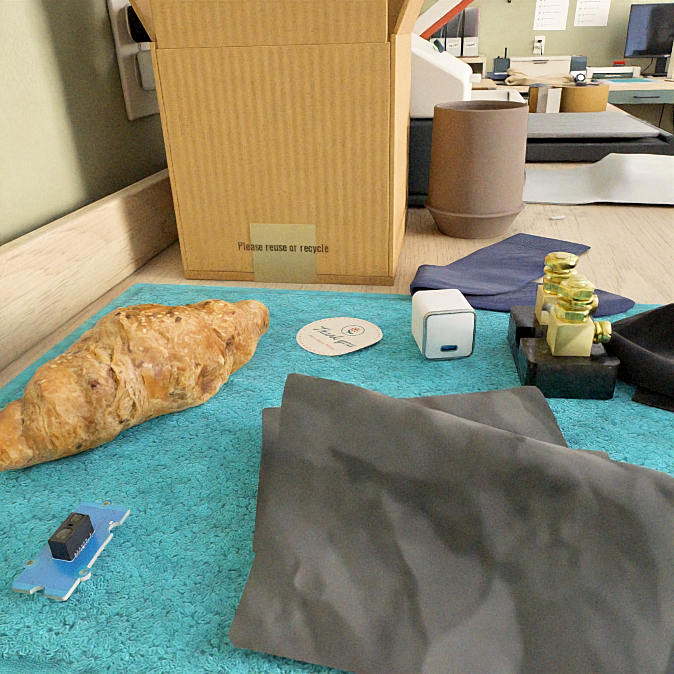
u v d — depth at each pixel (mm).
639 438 263
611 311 375
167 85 403
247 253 447
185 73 397
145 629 186
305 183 417
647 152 782
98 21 478
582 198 629
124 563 210
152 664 176
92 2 469
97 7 475
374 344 350
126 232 467
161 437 276
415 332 342
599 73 4087
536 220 577
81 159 466
